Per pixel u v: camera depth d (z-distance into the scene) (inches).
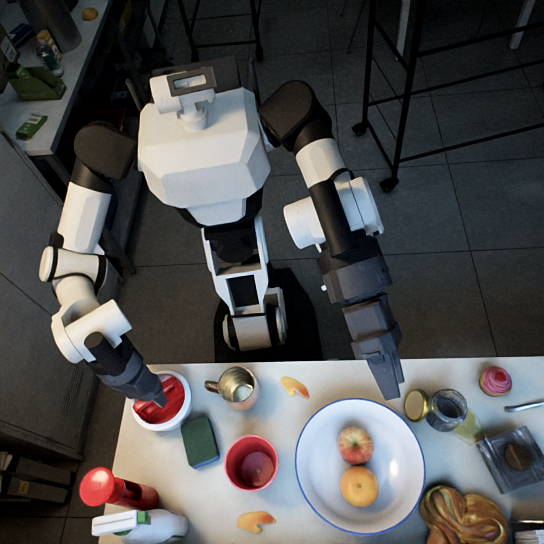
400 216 93.57
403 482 35.10
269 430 39.47
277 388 41.35
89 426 78.03
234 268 53.16
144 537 31.13
